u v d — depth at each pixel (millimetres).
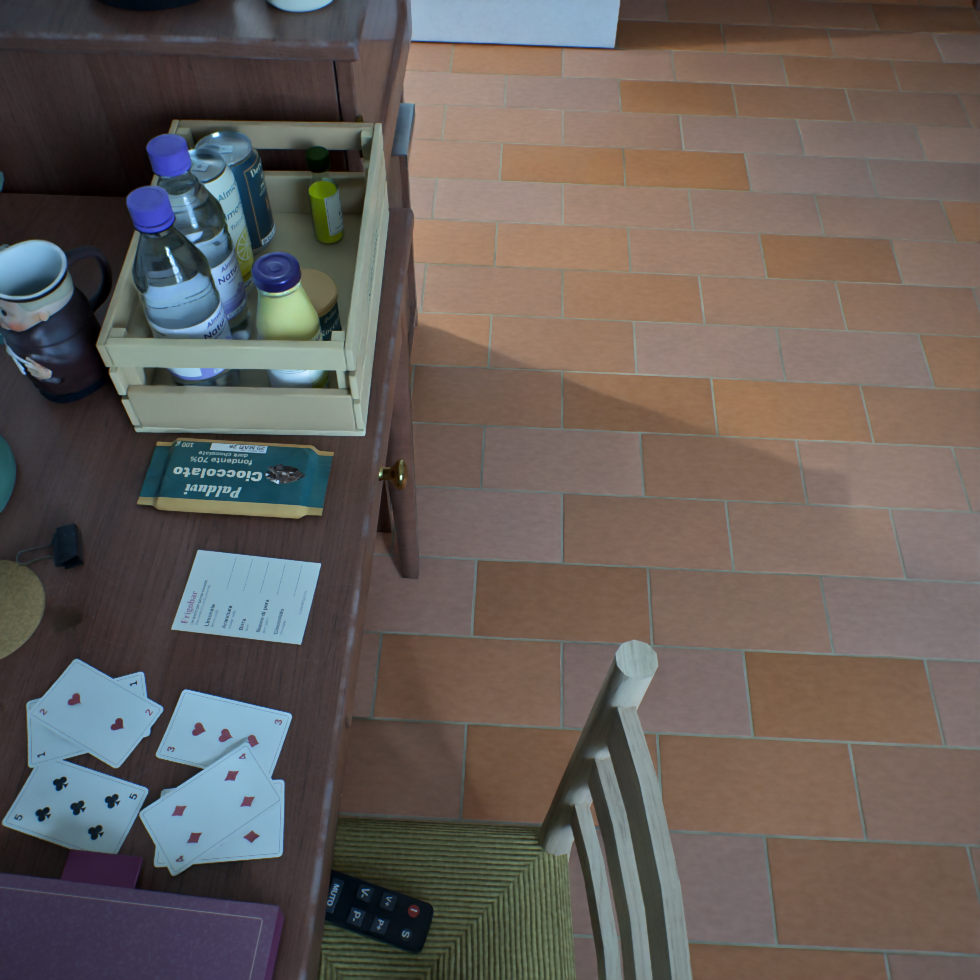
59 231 1020
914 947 1307
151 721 704
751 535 1693
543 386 1890
